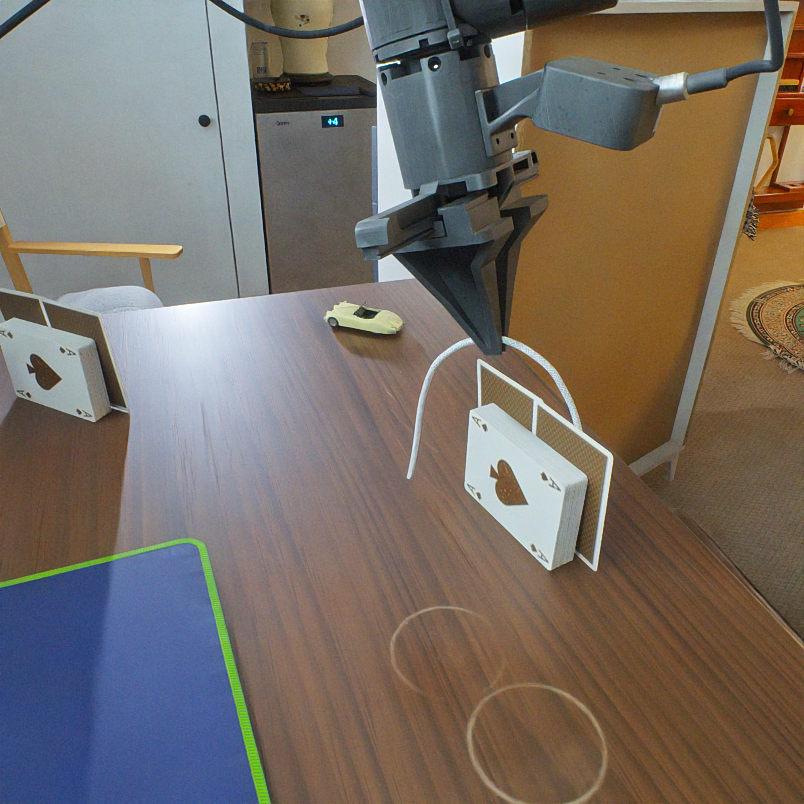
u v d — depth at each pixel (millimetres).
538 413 404
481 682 344
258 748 313
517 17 309
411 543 427
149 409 551
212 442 514
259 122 2110
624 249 1344
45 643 355
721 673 349
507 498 428
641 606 386
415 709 331
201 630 364
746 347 2570
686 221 1442
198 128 1791
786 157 3589
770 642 365
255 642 363
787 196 3542
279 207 2260
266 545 424
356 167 2272
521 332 1252
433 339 660
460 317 382
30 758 303
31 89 1631
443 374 603
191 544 419
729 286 3067
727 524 1745
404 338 661
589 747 315
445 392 578
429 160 331
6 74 1600
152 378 593
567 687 342
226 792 292
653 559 417
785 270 3245
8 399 562
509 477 420
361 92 2248
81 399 528
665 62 1184
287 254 2348
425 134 326
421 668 351
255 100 2110
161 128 1764
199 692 333
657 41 1148
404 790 298
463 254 363
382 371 607
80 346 505
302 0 2207
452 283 377
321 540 428
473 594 393
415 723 325
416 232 321
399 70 326
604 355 1462
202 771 300
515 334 1244
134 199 1829
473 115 322
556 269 1238
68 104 1672
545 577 404
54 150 1712
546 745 316
